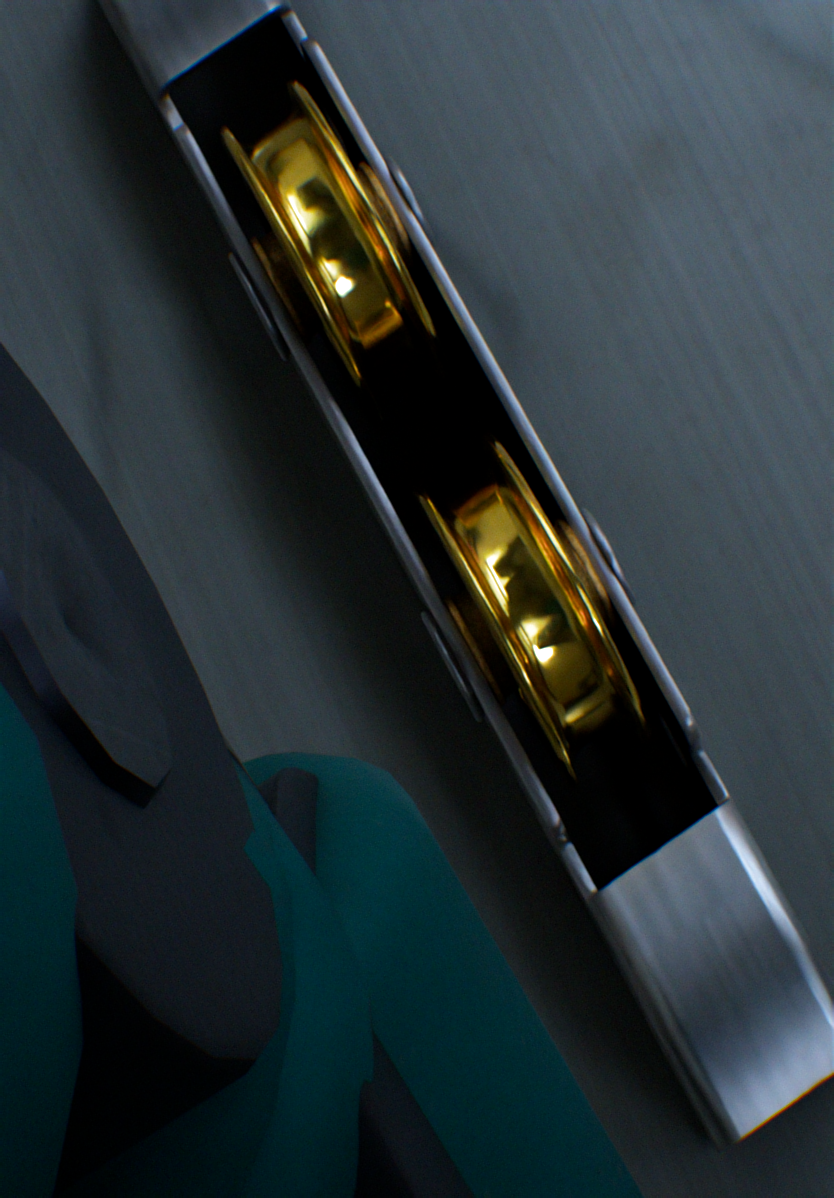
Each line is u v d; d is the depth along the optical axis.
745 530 0.264
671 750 0.259
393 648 0.266
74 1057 0.057
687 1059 0.234
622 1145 0.255
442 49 0.277
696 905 0.236
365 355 0.242
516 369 0.270
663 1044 0.236
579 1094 0.090
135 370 0.274
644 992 0.236
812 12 0.273
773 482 0.265
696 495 0.266
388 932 0.082
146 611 0.076
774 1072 0.233
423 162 0.275
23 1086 0.053
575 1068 0.257
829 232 0.269
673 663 0.263
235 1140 0.071
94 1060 0.060
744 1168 0.254
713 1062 0.233
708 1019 0.234
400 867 0.085
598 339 0.270
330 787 0.089
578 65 0.275
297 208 0.238
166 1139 0.069
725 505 0.265
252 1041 0.066
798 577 0.263
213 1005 0.064
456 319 0.243
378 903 0.083
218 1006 0.064
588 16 0.276
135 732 0.067
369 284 0.239
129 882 0.062
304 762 0.092
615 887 0.237
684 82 0.273
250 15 0.256
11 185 0.280
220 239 0.276
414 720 0.265
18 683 0.062
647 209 0.271
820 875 0.258
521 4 0.277
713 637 0.263
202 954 0.065
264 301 0.246
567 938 0.259
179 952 0.063
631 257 0.271
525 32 0.276
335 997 0.076
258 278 0.246
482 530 0.233
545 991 0.259
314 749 0.265
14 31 0.283
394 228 0.245
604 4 0.276
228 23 0.256
